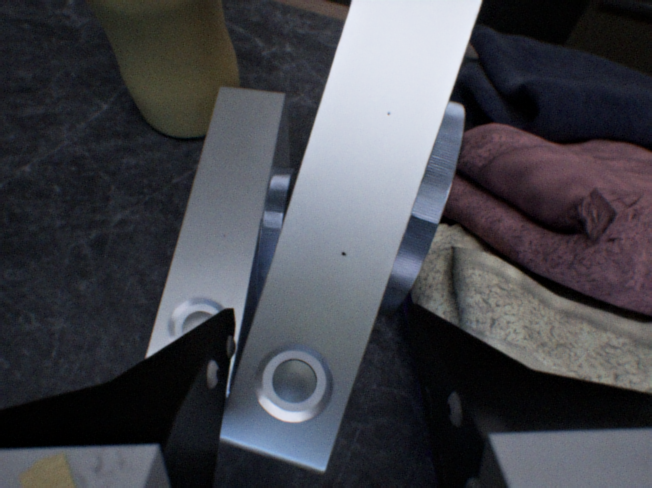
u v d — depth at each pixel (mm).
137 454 68
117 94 287
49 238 243
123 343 221
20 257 237
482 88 271
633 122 247
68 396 84
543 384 86
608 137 249
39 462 66
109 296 231
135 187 259
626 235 151
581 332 169
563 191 170
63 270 236
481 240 207
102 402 82
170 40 211
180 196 258
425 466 205
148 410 79
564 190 170
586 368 162
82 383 212
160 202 256
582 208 156
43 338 220
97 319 226
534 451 68
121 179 261
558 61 306
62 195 254
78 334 222
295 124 284
